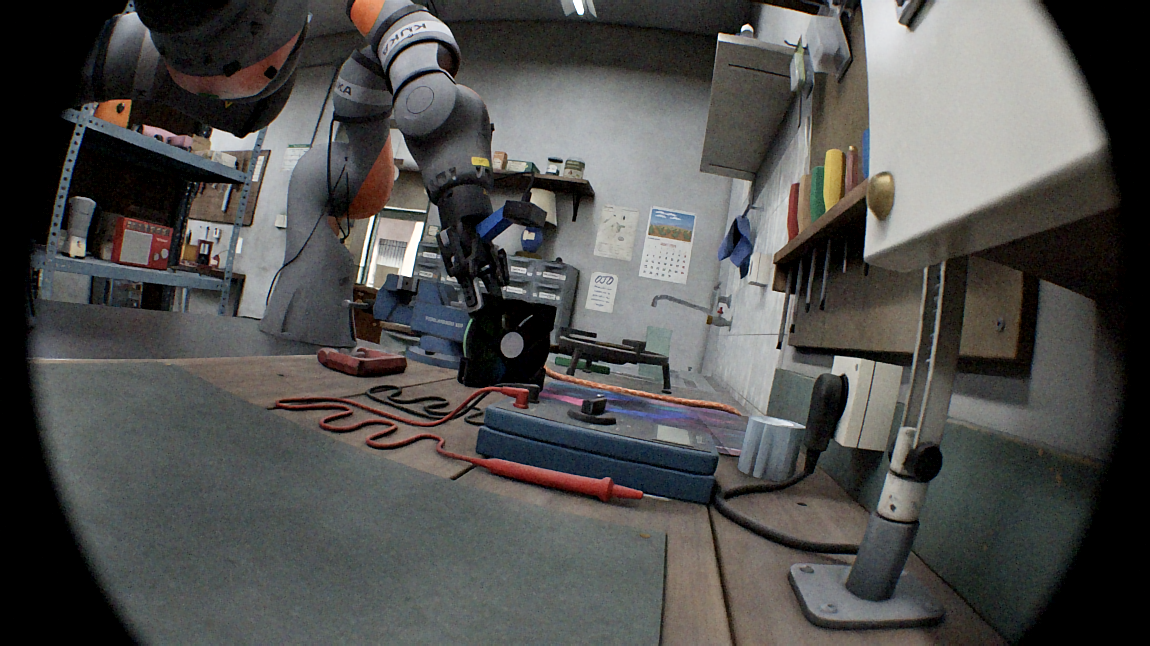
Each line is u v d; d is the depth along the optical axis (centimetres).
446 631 13.3
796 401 63.9
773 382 80.9
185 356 52.6
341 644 10.9
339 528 18.2
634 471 33.3
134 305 305.2
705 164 169.1
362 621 12.5
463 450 35.6
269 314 91.9
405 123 63.5
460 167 65.0
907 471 18.1
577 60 288.9
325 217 97.9
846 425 34.4
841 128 59.6
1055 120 5.4
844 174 52.4
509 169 269.6
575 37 290.0
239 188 332.0
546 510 26.4
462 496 25.8
